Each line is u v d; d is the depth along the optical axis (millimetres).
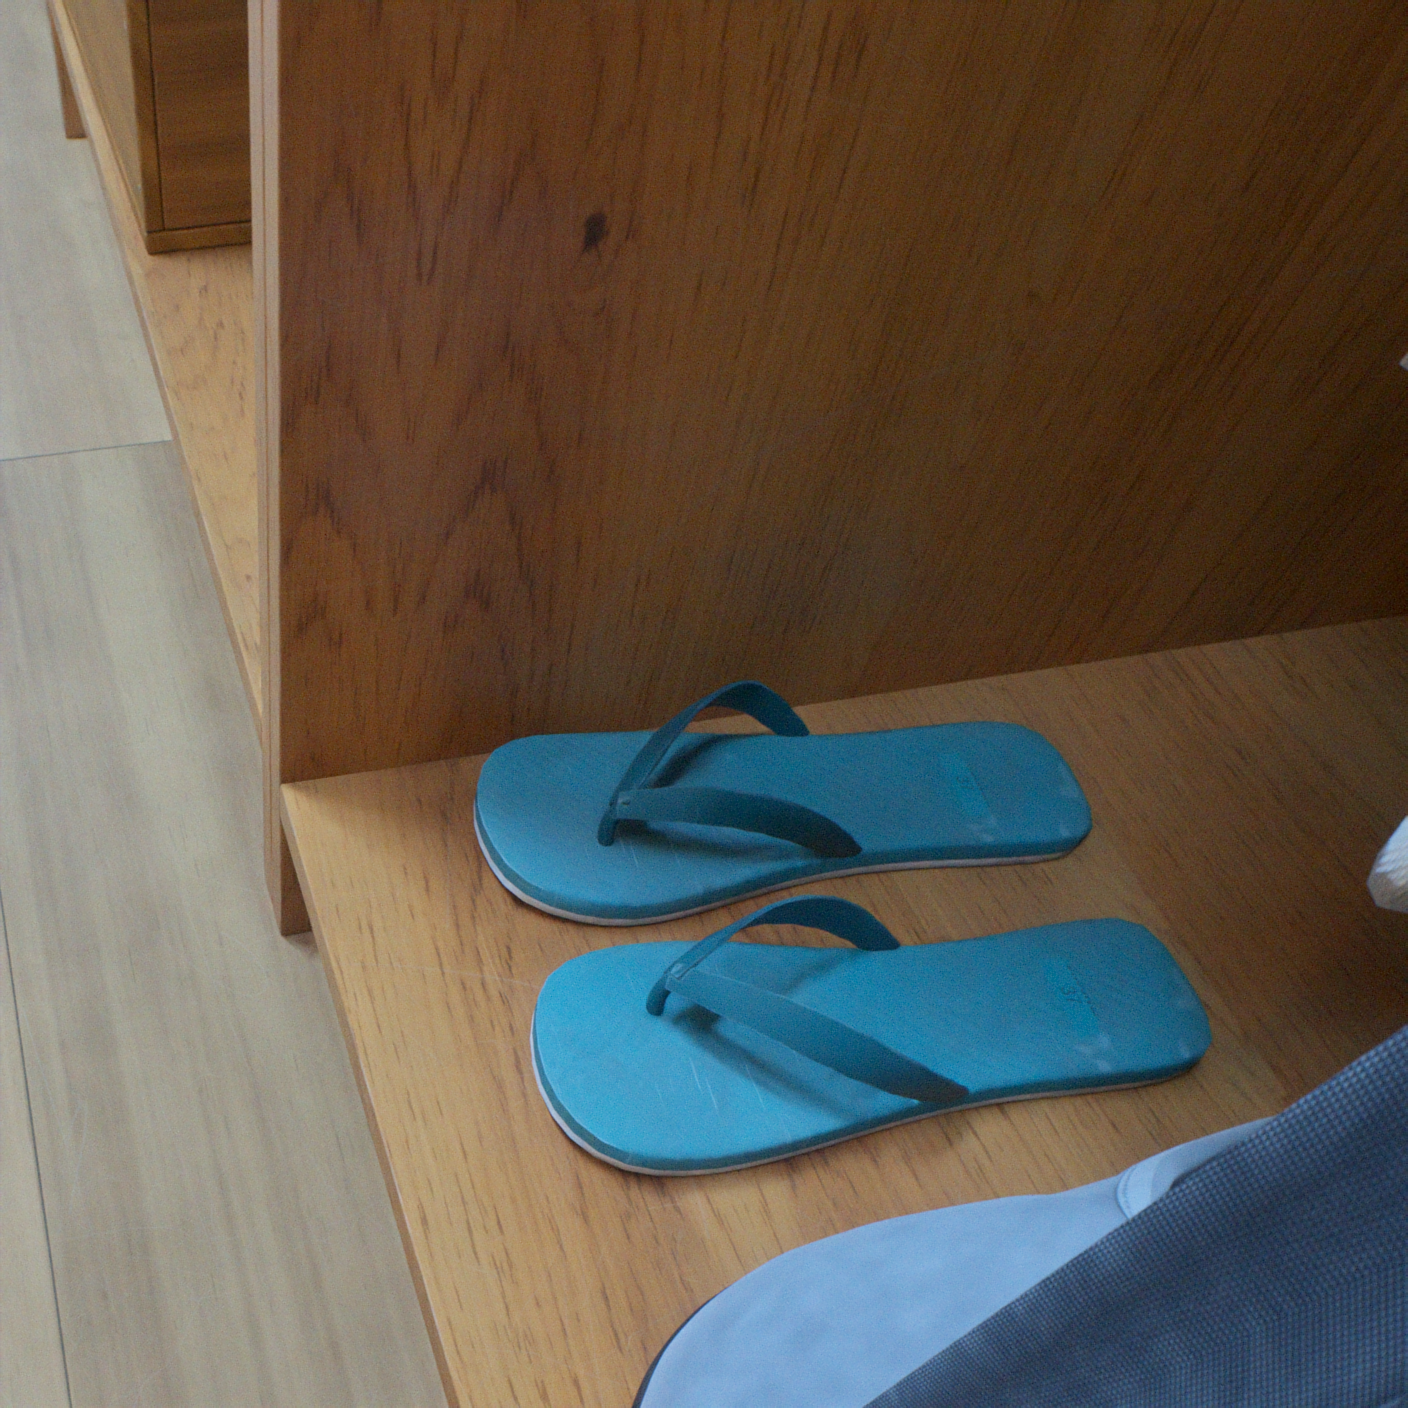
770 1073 435
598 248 362
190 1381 495
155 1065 566
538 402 398
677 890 473
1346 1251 160
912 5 327
